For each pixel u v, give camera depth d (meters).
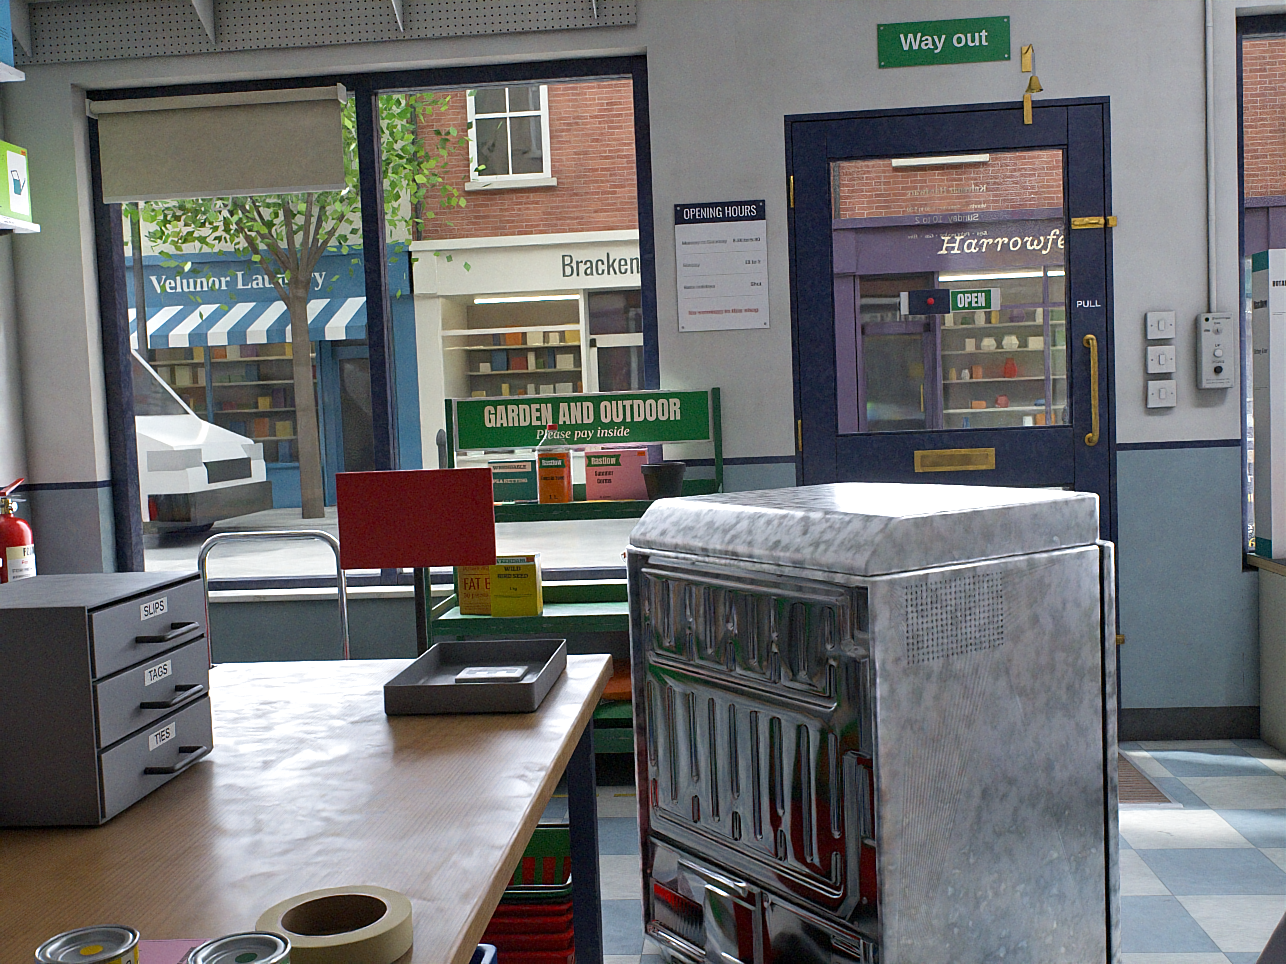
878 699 2.027
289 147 4.308
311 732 1.570
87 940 0.823
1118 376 4.087
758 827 2.336
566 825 2.409
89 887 1.070
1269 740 4.048
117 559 4.510
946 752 2.113
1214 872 3.014
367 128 4.337
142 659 1.329
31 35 4.291
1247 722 4.123
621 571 4.365
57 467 4.402
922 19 4.066
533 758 1.411
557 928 2.114
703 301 4.177
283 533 3.517
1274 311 3.973
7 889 1.074
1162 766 3.868
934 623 2.089
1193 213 4.036
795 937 2.266
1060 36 4.035
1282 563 3.913
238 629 4.385
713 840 2.460
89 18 4.271
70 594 1.300
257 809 1.267
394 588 4.353
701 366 4.195
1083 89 4.039
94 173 4.427
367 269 4.368
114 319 4.454
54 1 4.277
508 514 3.796
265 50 4.248
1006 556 2.211
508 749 1.453
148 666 1.325
